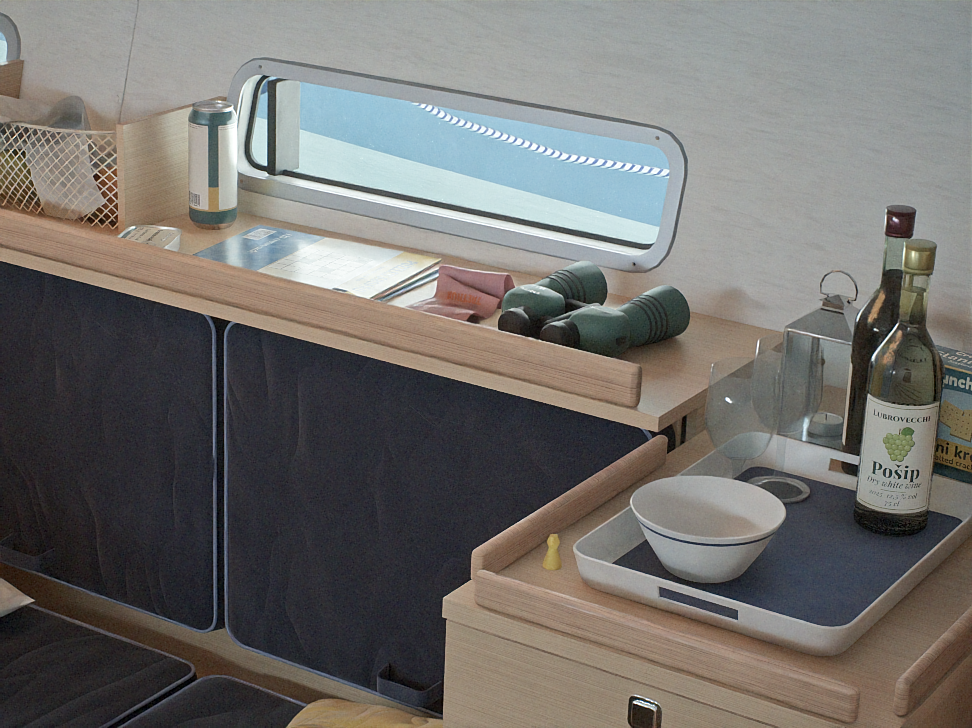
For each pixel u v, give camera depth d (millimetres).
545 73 2838
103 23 3180
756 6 2660
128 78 3160
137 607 2965
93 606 3104
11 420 2983
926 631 2037
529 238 2845
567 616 1993
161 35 3131
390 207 2947
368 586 2714
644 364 2546
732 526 2163
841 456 2350
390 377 2615
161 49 3131
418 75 2932
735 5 2675
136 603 2958
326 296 2597
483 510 2583
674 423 2481
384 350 2571
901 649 2001
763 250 2686
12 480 3015
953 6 2528
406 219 2937
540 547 2178
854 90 2615
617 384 2407
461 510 2601
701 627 2027
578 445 2490
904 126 2591
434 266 2843
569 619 1993
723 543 2046
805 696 1878
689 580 2102
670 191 2745
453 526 2613
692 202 2734
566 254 2820
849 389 2355
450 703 2099
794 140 2664
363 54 2972
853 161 2626
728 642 2000
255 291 2654
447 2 2892
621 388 2406
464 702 2089
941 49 2547
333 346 2611
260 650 2863
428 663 2702
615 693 1989
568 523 2219
